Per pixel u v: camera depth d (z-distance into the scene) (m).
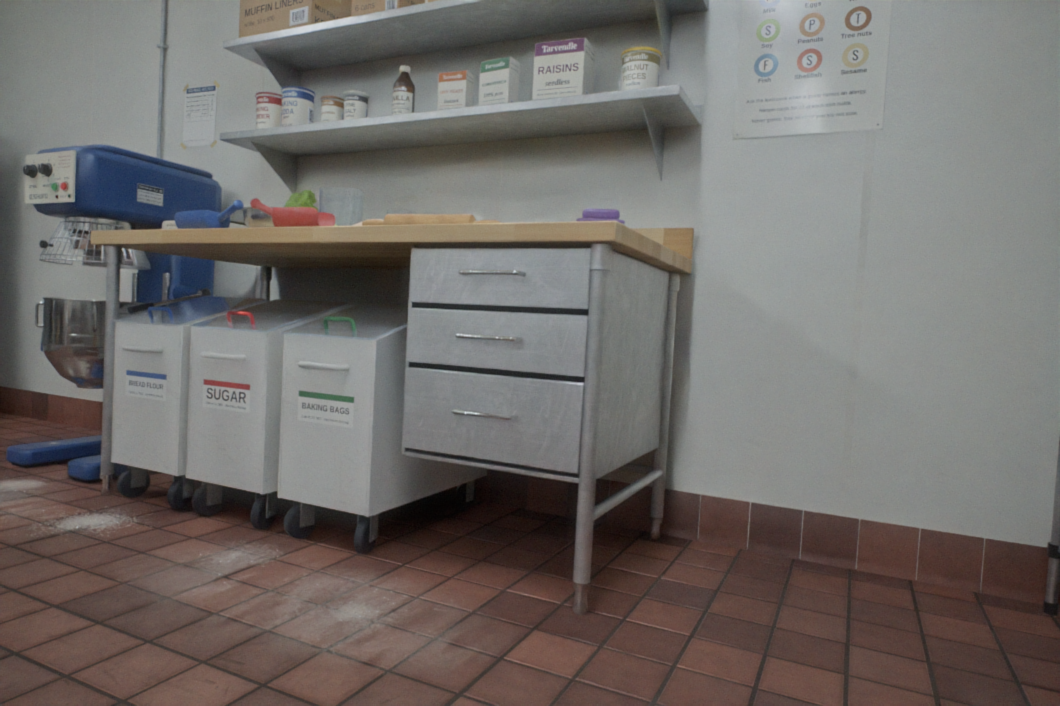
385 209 2.727
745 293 2.128
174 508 2.210
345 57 2.718
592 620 1.547
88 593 1.545
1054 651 1.517
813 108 2.033
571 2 2.158
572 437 1.573
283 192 2.964
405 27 2.410
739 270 2.135
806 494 2.058
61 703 1.115
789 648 1.460
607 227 1.494
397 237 1.739
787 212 2.072
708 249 2.176
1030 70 1.805
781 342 2.084
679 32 2.207
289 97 2.612
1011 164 1.826
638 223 2.275
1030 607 1.774
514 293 1.633
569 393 1.574
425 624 1.480
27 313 3.810
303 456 1.926
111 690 1.160
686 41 2.198
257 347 1.999
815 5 2.027
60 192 2.492
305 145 2.716
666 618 1.580
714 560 2.010
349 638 1.397
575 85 2.140
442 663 1.314
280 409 2.039
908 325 1.935
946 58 1.887
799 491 2.067
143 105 3.359
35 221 3.766
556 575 1.818
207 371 2.092
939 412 1.905
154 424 2.202
